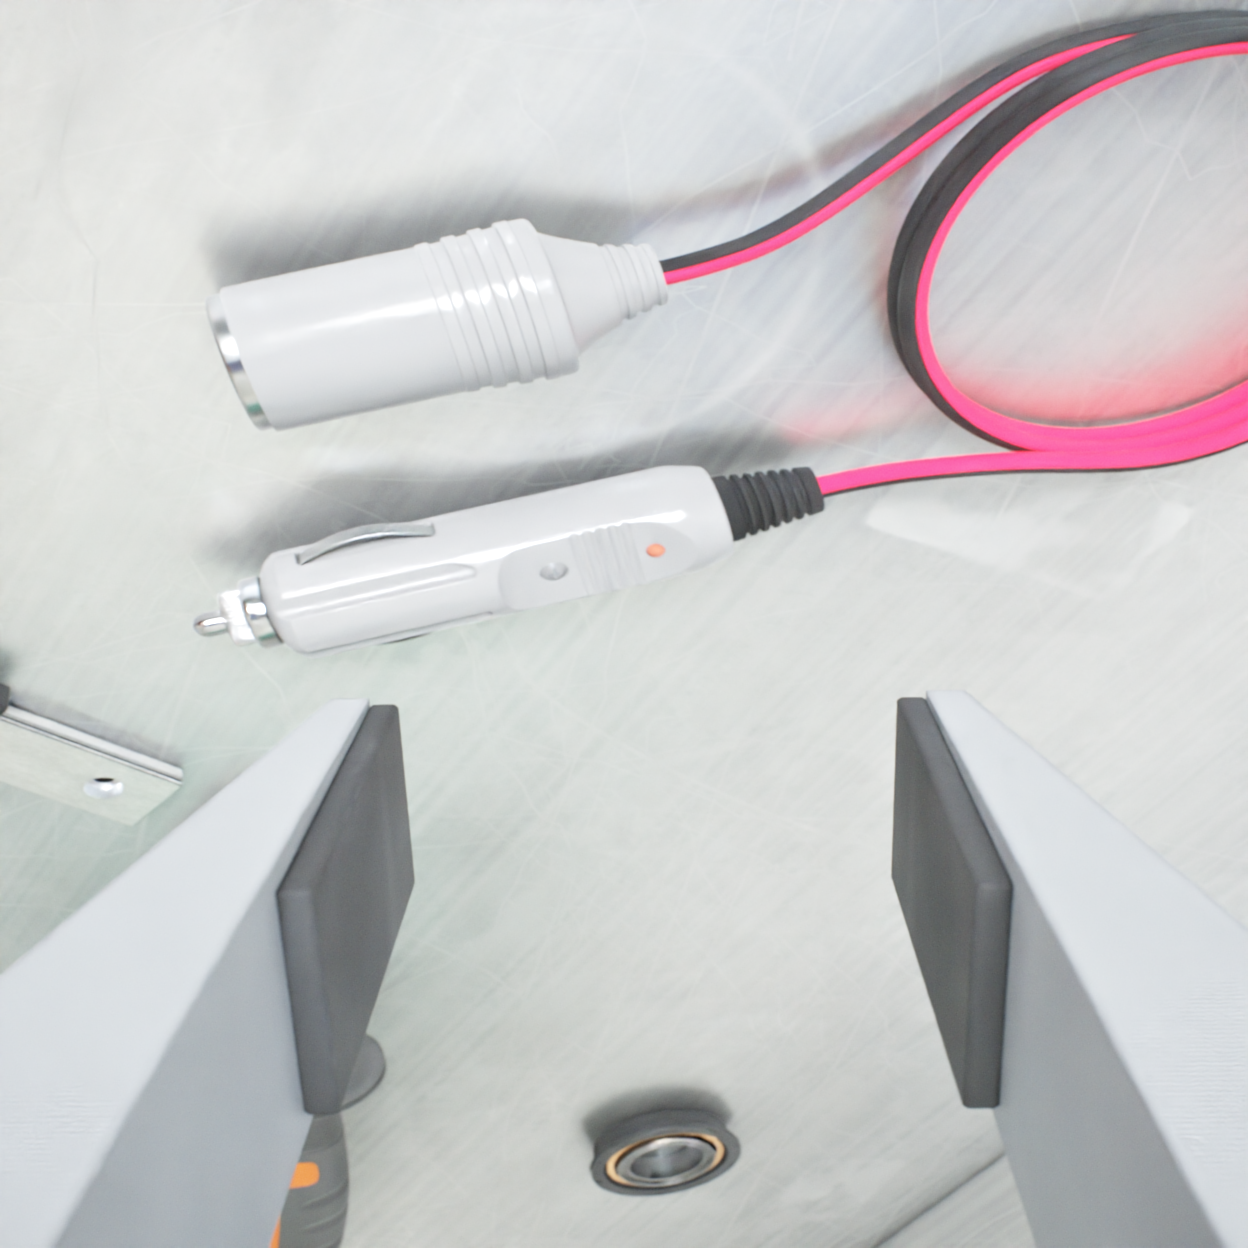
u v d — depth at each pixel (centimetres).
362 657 27.8
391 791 11.7
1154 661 31.4
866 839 33.6
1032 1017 8.7
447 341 21.2
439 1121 37.9
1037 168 23.7
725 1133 39.2
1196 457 26.2
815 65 22.0
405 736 29.2
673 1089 38.8
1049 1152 8.3
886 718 31.2
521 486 25.9
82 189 21.4
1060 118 23.2
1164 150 23.8
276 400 21.3
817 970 36.5
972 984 9.3
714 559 25.4
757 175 23.0
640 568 25.3
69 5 19.8
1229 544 29.6
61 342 22.8
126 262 22.2
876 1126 41.7
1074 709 32.0
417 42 20.8
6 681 26.8
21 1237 5.8
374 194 22.1
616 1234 43.1
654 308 24.1
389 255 21.6
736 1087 39.2
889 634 29.6
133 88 20.6
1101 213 24.4
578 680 29.0
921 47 22.1
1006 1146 9.4
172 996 7.6
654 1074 38.2
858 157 23.0
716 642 29.0
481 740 29.6
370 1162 38.6
